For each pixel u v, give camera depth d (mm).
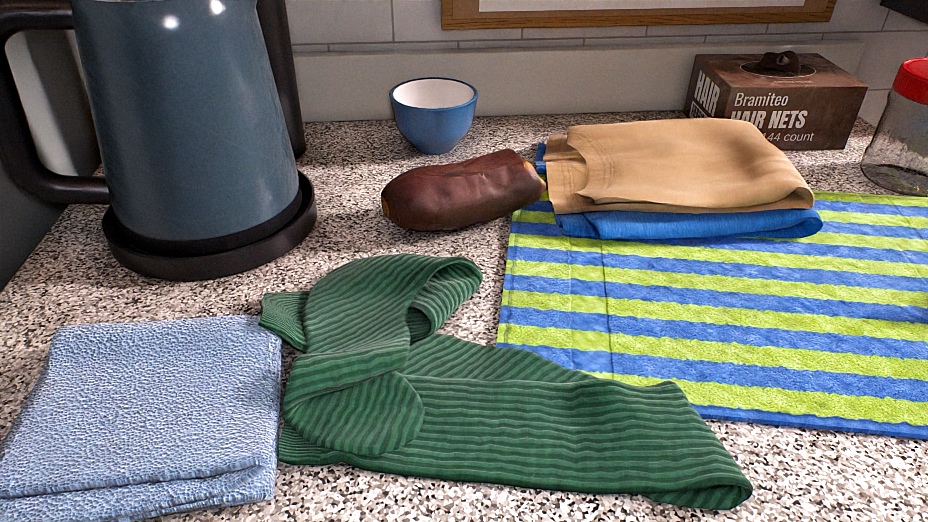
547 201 616
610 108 801
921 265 534
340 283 494
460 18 722
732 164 607
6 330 467
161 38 432
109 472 342
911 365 438
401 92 709
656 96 798
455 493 359
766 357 444
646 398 393
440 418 393
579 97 789
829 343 456
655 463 361
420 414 390
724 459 357
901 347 453
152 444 358
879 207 612
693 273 523
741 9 748
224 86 467
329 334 451
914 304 492
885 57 820
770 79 693
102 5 422
